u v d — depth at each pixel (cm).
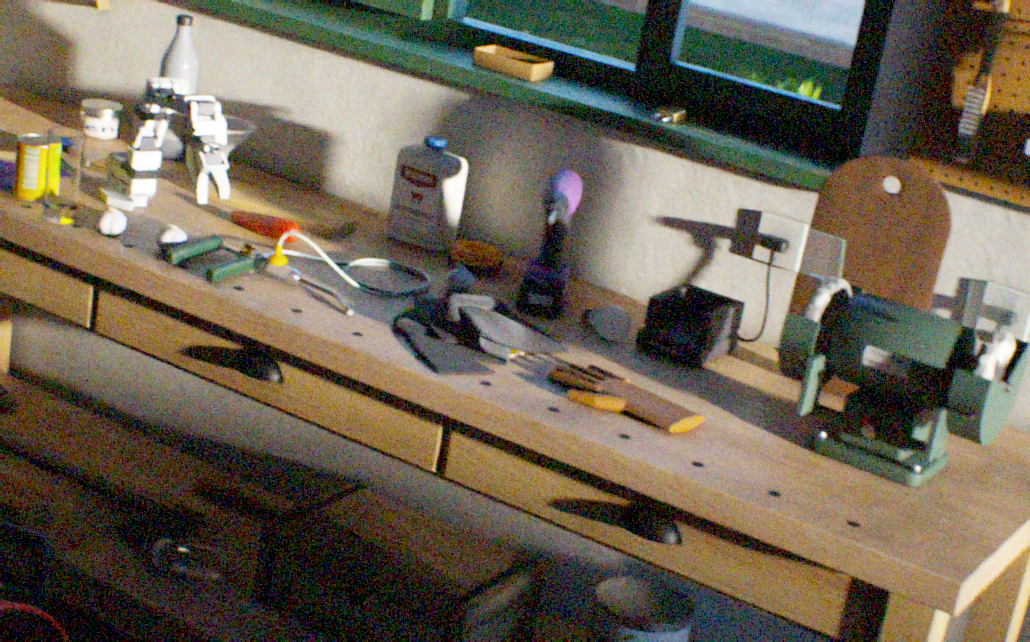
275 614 337.3
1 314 413.4
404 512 348.5
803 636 332.5
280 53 367.6
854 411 276.6
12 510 351.8
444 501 368.4
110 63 391.5
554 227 316.1
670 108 329.5
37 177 331.2
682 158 326.3
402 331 299.8
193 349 315.0
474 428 287.8
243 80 373.8
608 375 292.3
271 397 308.0
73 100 399.1
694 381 300.6
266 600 339.6
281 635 330.6
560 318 319.0
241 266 311.3
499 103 343.5
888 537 254.9
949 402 264.0
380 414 296.8
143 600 334.2
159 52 383.9
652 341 308.9
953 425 267.2
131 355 405.0
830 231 298.5
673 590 329.4
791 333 275.6
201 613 333.2
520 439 276.9
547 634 346.8
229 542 360.6
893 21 301.5
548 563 358.3
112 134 378.2
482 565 333.3
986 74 290.6
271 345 298.5
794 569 263.6
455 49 357.3
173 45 365.5
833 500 264.0
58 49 398.5
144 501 365.4
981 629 302.8
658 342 308.4
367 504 349.1
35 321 418.6
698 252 328.3
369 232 347.5
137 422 408.1
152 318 318.5
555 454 274.1
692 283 330.1
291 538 333.5
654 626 316.5
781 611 266.1
